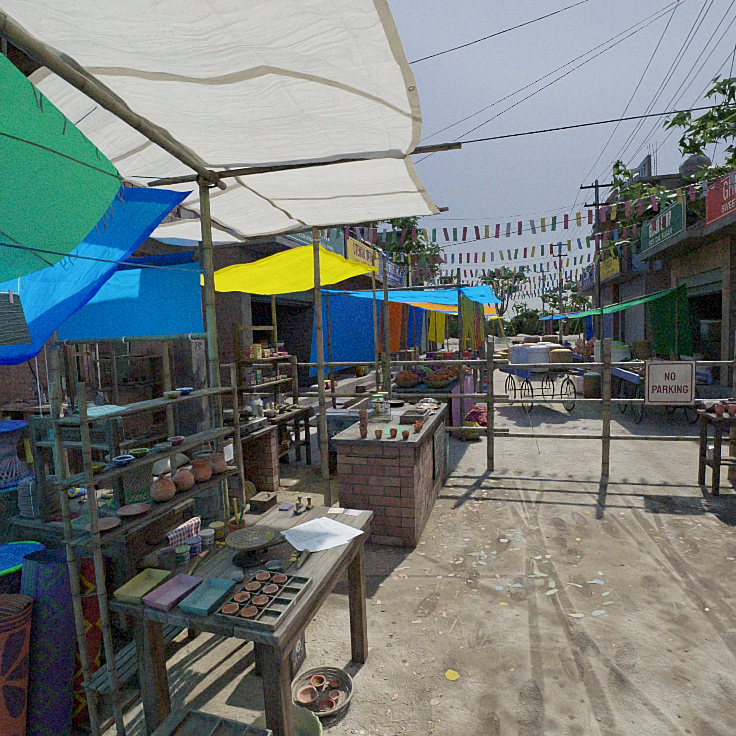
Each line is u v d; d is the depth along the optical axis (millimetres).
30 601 1739
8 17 1233
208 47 1195
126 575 2100
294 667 2215
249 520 2268
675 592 2768
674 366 4764
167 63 1302
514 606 2735
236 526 2008
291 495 4851
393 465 3540
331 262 4269
